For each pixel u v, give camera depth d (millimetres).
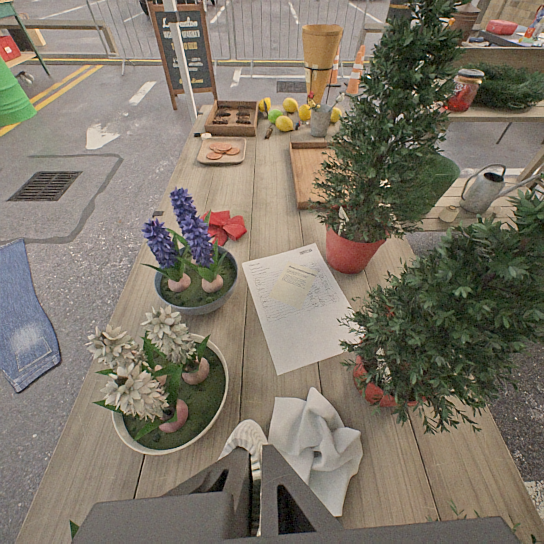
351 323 572
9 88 2769
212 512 55
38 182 2181
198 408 400
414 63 395
